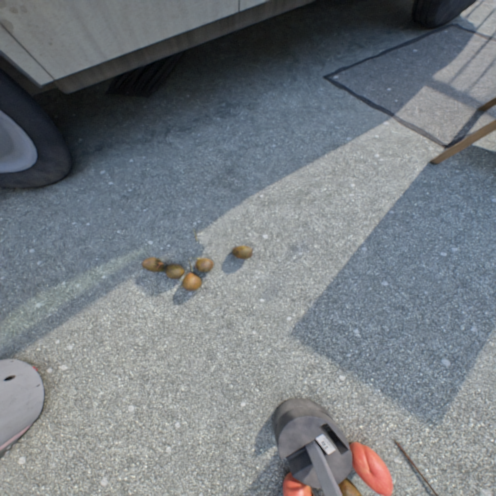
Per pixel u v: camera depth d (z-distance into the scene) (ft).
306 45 2.921
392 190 1.986
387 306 1.629
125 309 1.815
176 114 2.659
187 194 2.193
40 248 2.123
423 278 1.678
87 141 2.633
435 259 1.722
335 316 1.638
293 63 2.806
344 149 2.212
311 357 1.553
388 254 1.772
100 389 1.608
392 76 2.535
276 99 2.585
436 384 1.426
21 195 2.408
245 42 3.085
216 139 2.437
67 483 1.420
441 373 1.445
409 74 2.520
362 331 1.583
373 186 2.020
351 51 2.782
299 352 1.572
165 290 1.842
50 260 2.062
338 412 1.421
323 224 1.927
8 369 1.536
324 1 3.284
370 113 2.359
